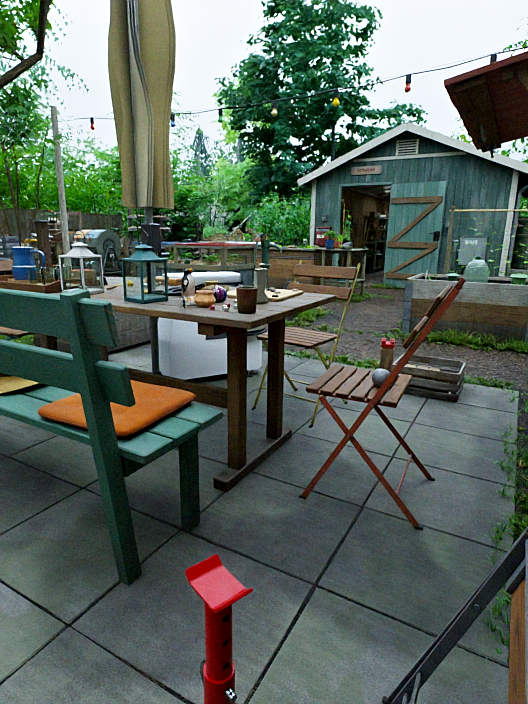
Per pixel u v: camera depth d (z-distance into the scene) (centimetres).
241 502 174.3
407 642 115.1
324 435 233.6
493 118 163.8
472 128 173.1
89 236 815.6
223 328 162.3
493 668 108.5
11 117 345.7
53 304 108.3
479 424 249.3
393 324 528.5
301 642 114.8
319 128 1300.7
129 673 106.1
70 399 145.2
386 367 317.9
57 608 124.2
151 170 192.6
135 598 127.9
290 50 1254.9
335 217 923.3
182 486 153.6
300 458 209.1
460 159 790.0
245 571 138.6
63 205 474.1
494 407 274.4
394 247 869.7
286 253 737.8
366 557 145.4
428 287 449.5
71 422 131.7
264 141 1520.3
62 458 206.6
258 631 117.8
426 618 122.4
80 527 158.4
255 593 130.2
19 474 192.6
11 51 382.7
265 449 207.0
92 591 130.2
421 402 281.1
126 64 190.7
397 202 847.7
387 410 267.8
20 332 255.5
